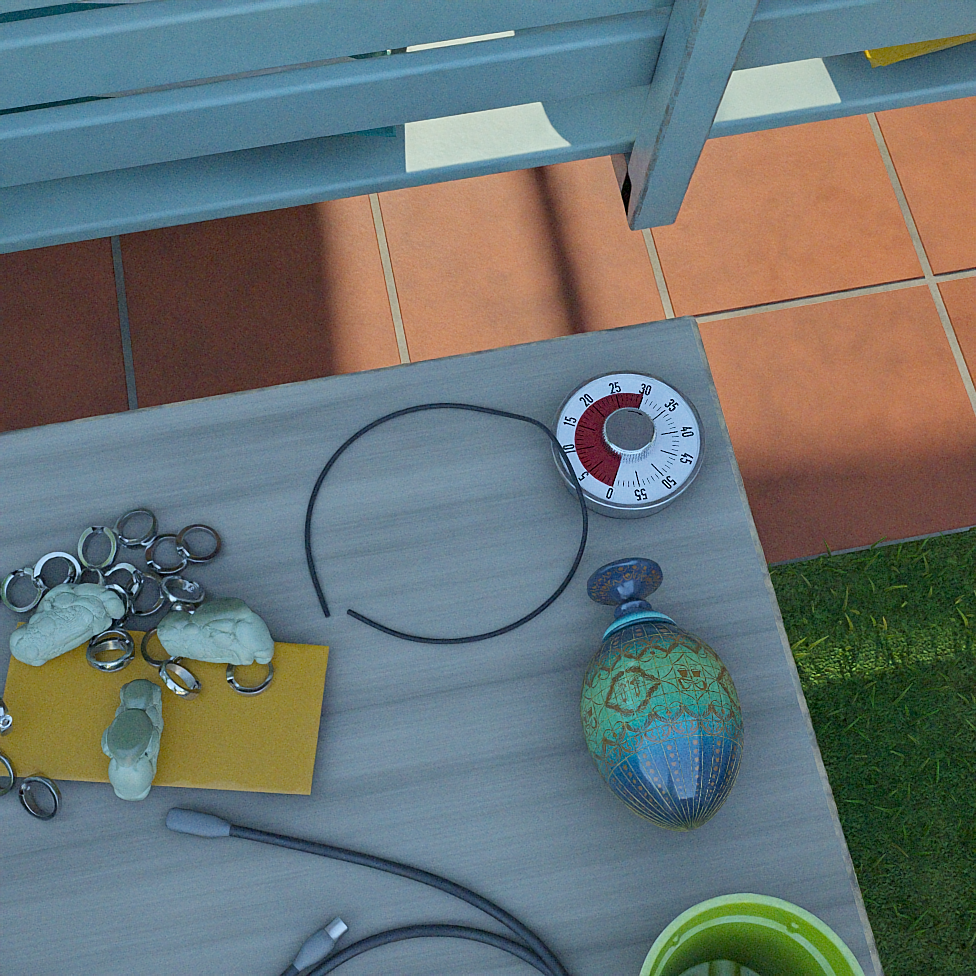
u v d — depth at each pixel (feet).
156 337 5.380
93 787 2.292
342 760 2.308
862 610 4.958
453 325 5.397
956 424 5.230
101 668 2.274
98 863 2.246
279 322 5.404
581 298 5.440
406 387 2.568
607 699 2.137
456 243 5.537
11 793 2.289
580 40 3.302
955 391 5.282
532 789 2.289
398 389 2.567
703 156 5.692
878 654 4.897
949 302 5.430
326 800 2.283
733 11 3.014
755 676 2.360
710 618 2.399
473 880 2.234
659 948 1.924
